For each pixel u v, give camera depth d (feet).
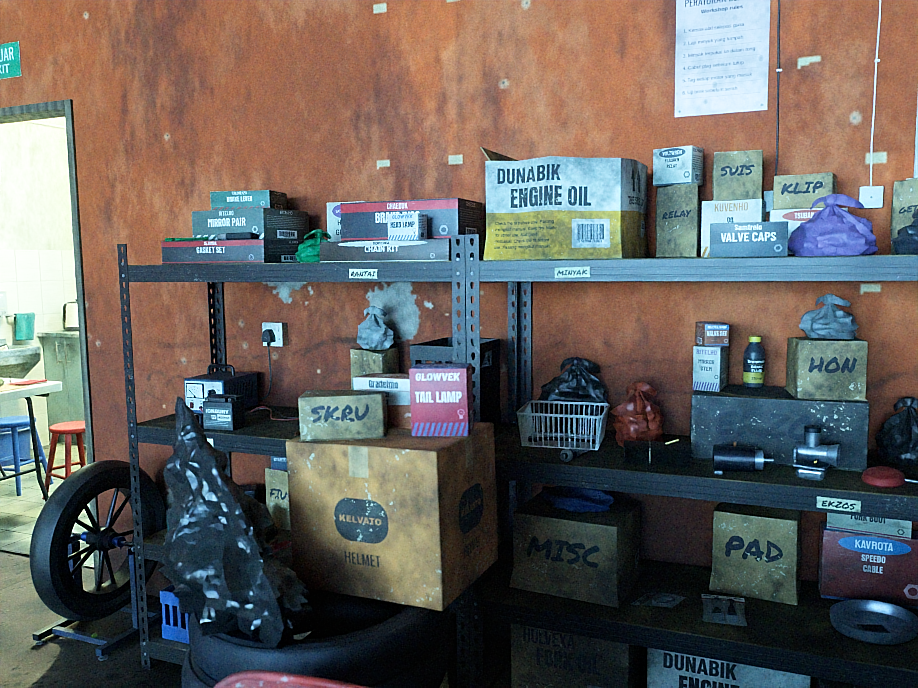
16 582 11.286
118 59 10.049
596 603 6.960
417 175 8.589
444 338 8.371
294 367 9.477
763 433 6.565
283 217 8.446
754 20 7.124
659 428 7.183
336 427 4.882
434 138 8.466
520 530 7.259
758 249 5.950
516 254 6.678
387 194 8.754
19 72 10.730
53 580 8.824
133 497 8.631
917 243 5.701
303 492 4.910
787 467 6.486
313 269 7.436
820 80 6.974
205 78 9.553
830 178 6.497
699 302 7.570
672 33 7.416
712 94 7.326
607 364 7.982
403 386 5.167
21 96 10.777
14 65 10.753
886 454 6.610
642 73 7.559
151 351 10.333
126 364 8.472
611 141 7.739
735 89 7.245
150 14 9.778
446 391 4.861
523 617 6.956
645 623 6.581
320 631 5.654
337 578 4.868
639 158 7.651
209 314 9.711
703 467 6.521
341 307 9.135
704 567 7.751
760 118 7.195
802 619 6.615
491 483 5.226
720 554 7.145
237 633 4.421
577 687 7.174
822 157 7.030
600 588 6.947
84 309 10.697
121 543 9.522
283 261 8.286
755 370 7.086
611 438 7.614
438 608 4.576
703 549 7.795
